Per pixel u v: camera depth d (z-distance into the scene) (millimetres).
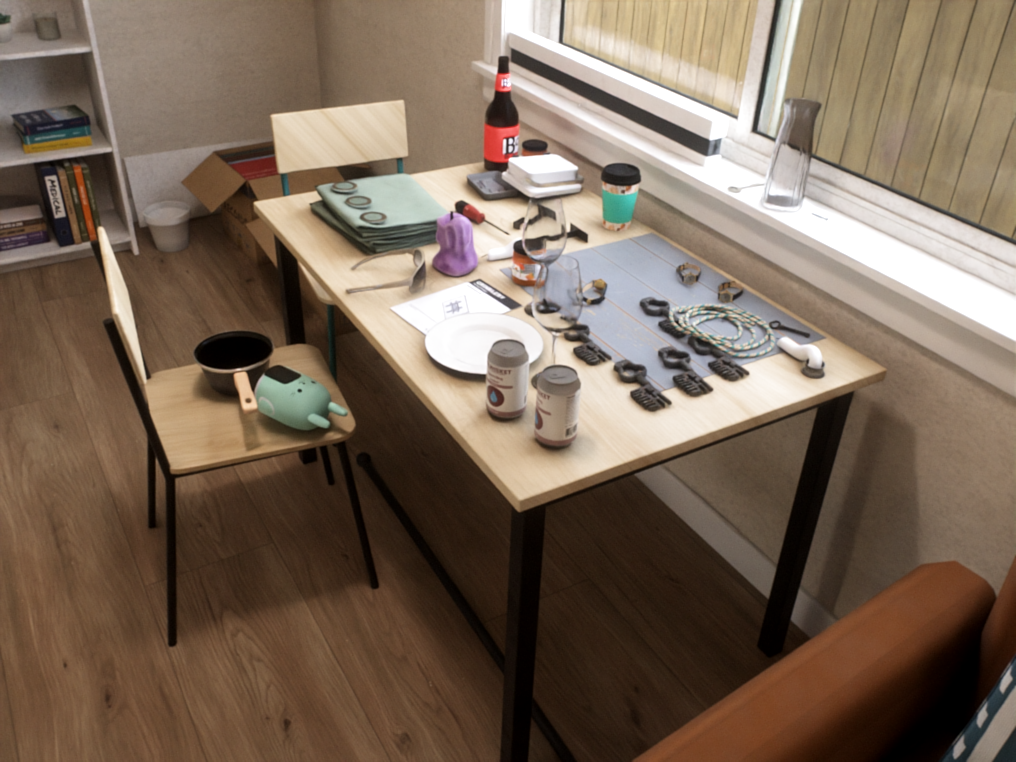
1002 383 1540
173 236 3604
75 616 2121
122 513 2407
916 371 1700
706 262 2009
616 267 1976
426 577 2244
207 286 3427
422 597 2191
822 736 1231
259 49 3794
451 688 1982
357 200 2084
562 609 2171
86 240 3528
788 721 1217
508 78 2301
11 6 3285
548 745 1875
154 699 1943
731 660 2063
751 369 1658
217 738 1870
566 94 2445
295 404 1901
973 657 1422
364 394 2877
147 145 3760
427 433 2719
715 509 2325
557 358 1672
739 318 1784
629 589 2229
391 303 1825
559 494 1387
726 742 1189
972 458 1645
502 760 1780
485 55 2703
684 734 1228
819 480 1803
